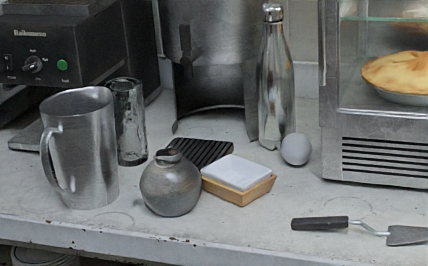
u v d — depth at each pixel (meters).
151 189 1.322
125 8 1.675
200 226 1.321
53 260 1.647
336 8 1.253
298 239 1.261
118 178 1.436
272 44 1.484
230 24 1.494
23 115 1.857
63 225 1.360
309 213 1.335
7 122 1.777
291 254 1.224
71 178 1.370
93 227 1.345
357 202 1.359
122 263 1.869
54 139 1.342
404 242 1.219
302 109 1.769
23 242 1.460
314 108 1.769
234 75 1.764
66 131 1.321
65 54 1.507
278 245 1.249
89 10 1.525
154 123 1.754
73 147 1.336
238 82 1.768
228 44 1.510
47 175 1.331
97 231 1.337
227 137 1.654
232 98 1.793
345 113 1.323
